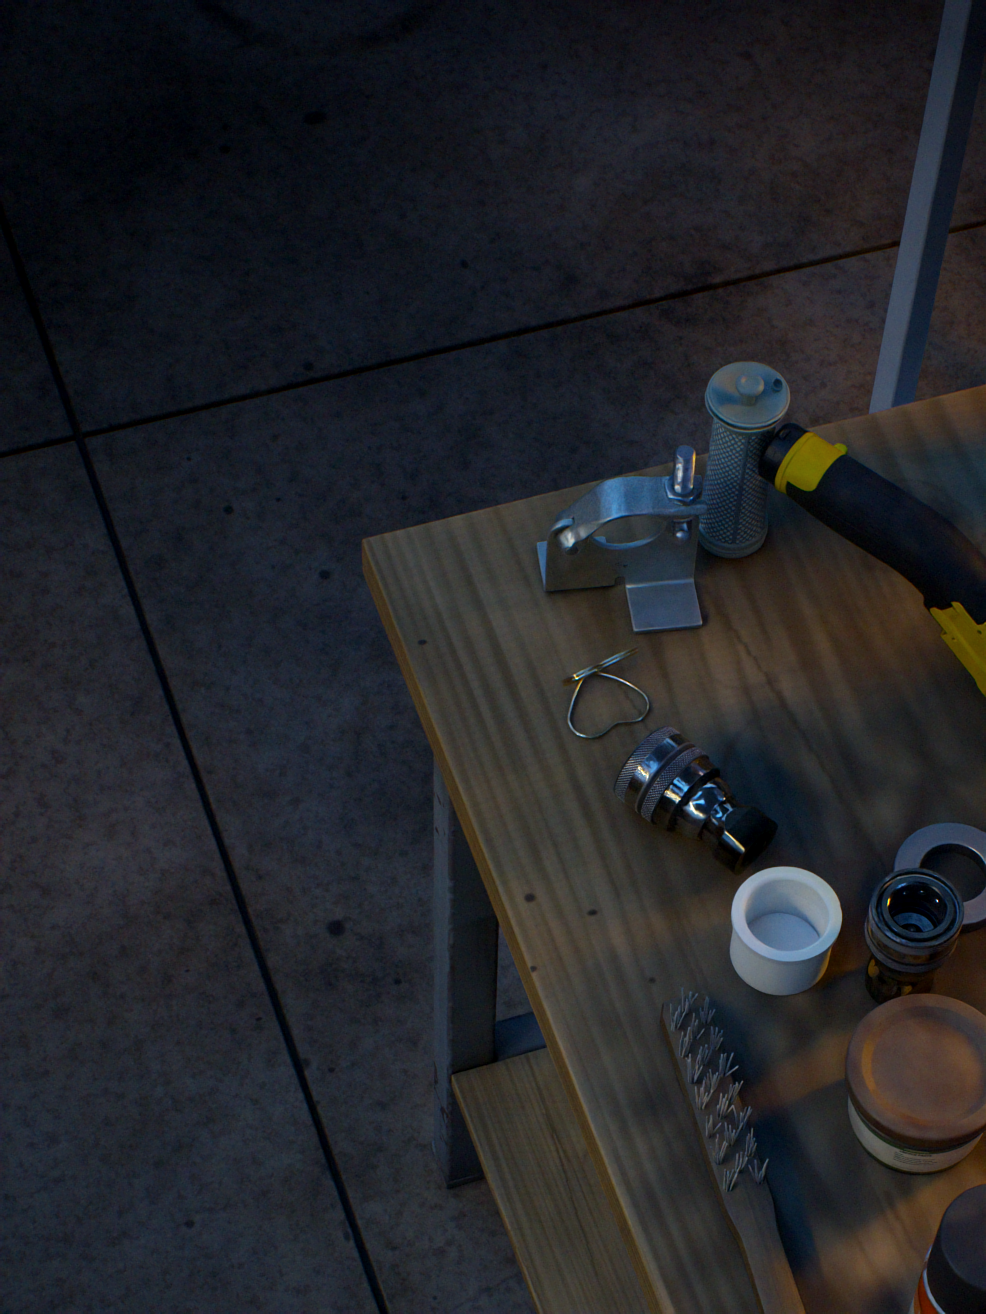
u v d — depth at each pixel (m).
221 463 3.144
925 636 2.058
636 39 3.444
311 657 3.045
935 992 1.935
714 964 1.934
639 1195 1.859
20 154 3.312
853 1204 1.865
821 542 2.087
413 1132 2.818
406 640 2.029
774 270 3.310
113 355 3.197
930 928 1.888
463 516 2.078
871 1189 1.871
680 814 1.939
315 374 3.203
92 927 2.892
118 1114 2.807
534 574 2.060
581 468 3.170
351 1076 2.840
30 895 2.904
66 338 3.204
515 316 3.255
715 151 3.377
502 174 3.342
